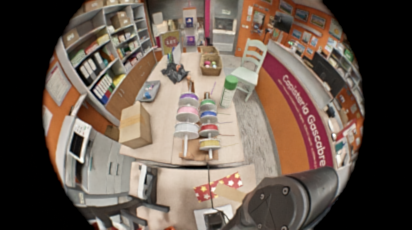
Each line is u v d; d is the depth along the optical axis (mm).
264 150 1151
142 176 232
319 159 334
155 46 2406
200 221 182
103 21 382
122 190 555
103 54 749
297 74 696
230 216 191
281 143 982
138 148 401
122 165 724
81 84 431
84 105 623
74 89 403
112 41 754
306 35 1031
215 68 660
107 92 912
